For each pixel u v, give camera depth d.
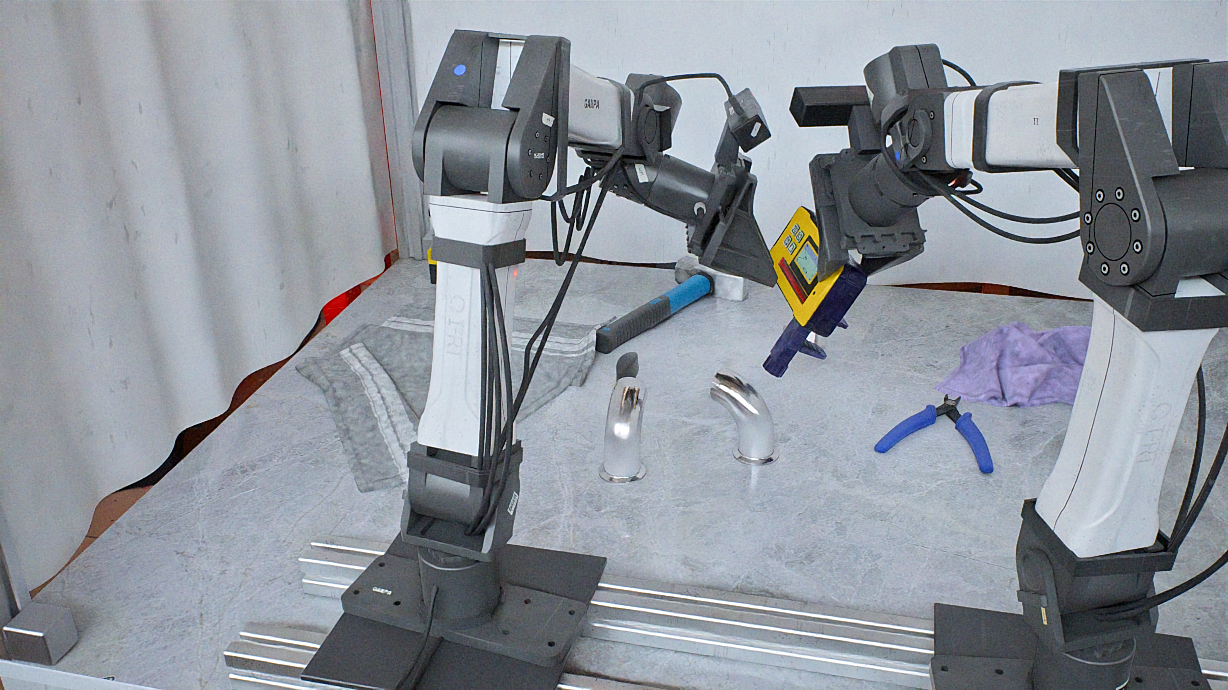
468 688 0.868
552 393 1.364
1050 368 1.297
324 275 1.610
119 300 1.155
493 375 0.844
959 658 0.872
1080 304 1.567
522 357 1.413
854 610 0.948
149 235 1.212
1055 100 0.729
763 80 1.571
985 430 1.277
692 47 1.588
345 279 1.655
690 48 1.589
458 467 0.867
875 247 1.033
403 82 1.637
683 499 1.169
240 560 1.093
